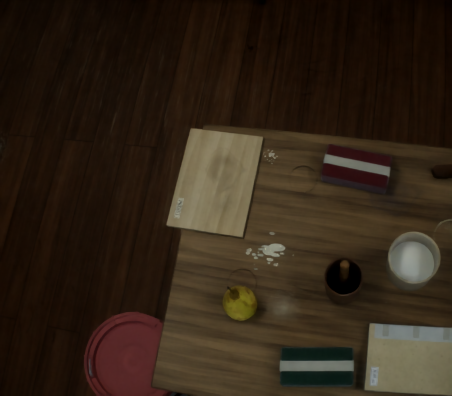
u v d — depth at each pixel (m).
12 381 2.263
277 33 2.616
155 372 1.337
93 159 2.543
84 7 2.850
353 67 2.499
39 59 2.783
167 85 2.611
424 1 2.562
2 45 2.858
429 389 1.206
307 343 1.307
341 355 1.243
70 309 2.330
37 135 2.634
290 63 2.553
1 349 2.316
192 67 2.623
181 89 2.592
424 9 2.547
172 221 1.444
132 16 2.779
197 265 1.409
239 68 2.583
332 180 1.403
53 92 2.700
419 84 2.425
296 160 1.460
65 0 2.889
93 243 2.411
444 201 1.366
